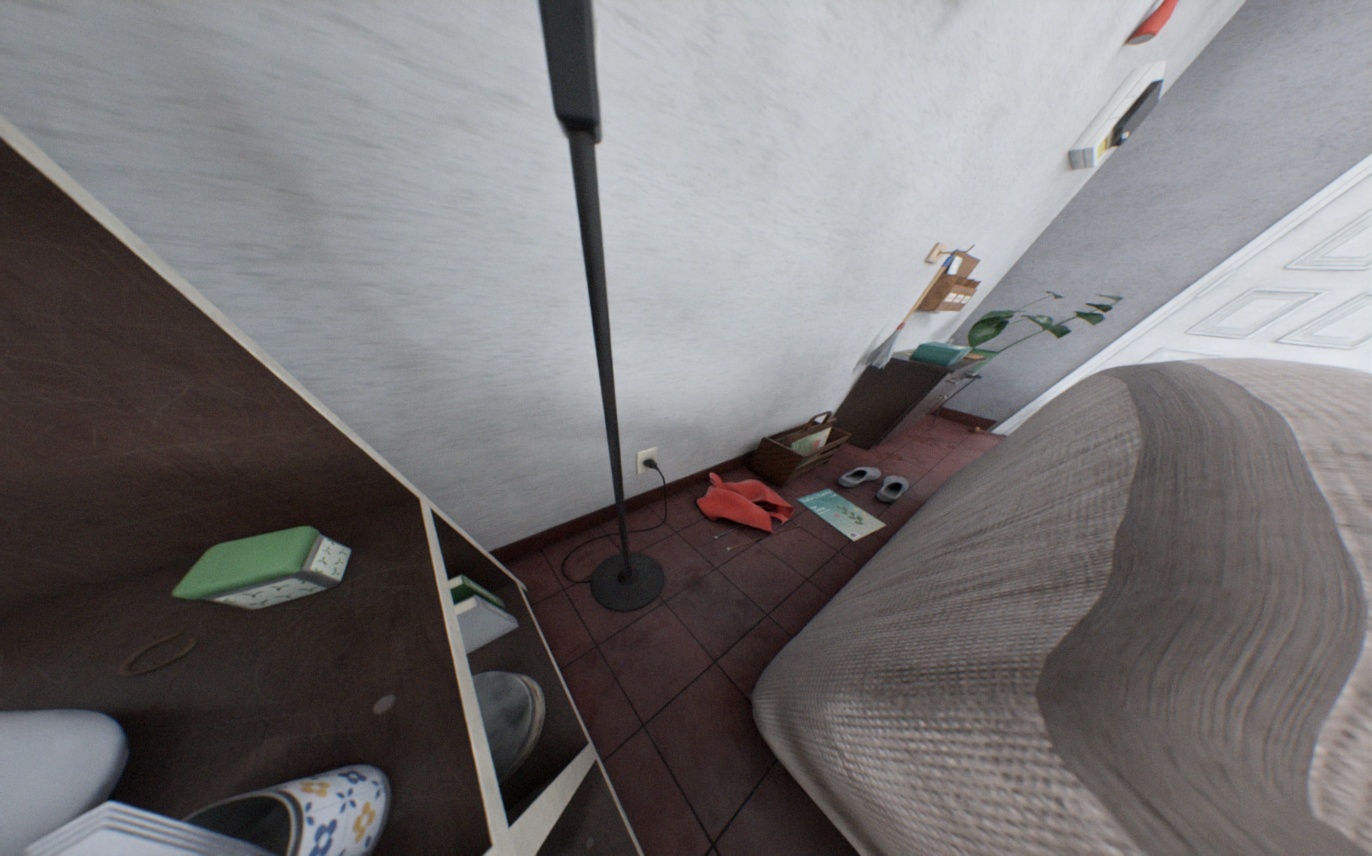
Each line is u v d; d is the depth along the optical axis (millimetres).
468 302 367
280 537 251
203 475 246
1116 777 115
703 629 695
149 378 197
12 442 185
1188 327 1286
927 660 213
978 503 463
